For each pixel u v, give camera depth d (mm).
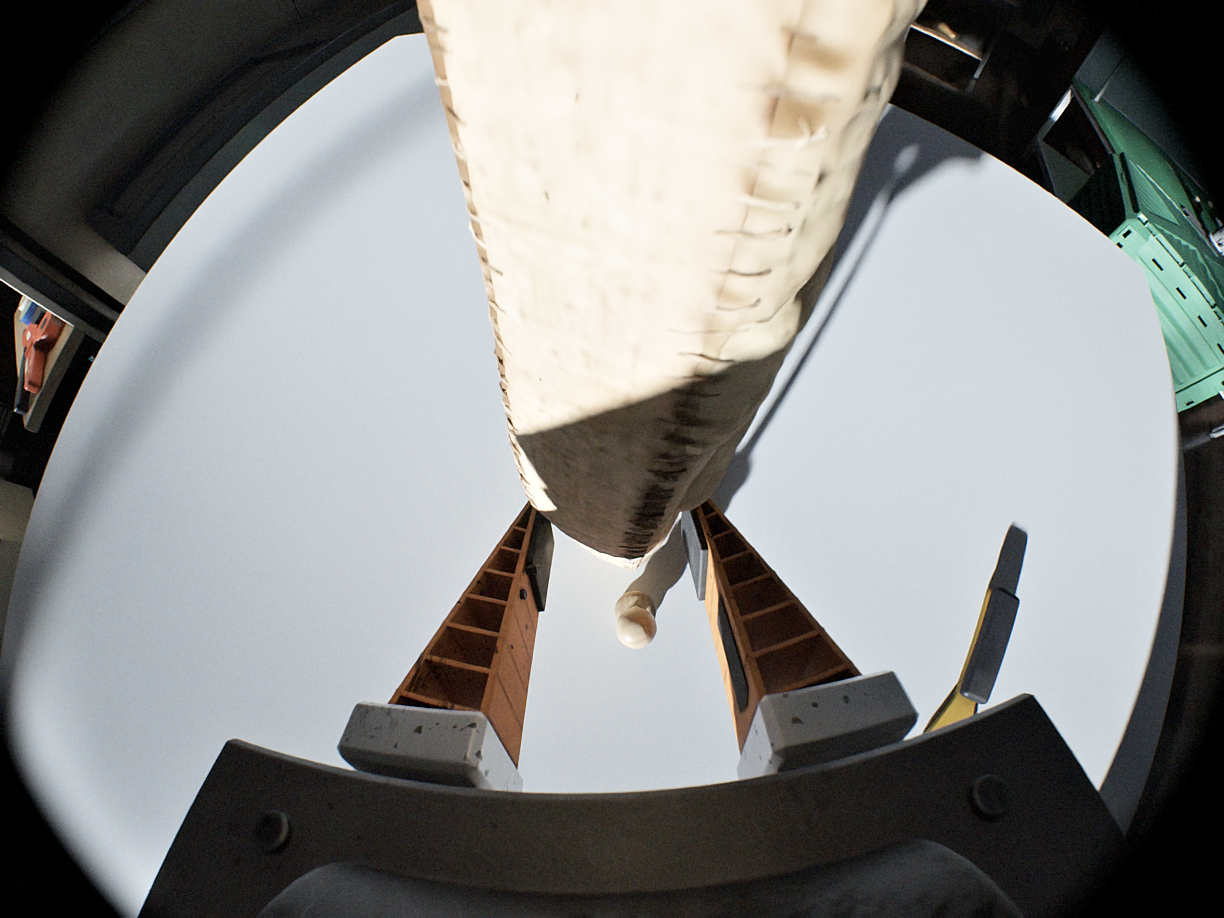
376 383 271
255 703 208
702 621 215
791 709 57
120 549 248
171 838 166
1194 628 743
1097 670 170
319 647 220
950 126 1677
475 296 287
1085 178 1269
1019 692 179
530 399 63
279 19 751
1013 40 2576
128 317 344
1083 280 271
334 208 340
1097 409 230
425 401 264
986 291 268
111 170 589
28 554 255
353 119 404
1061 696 171
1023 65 2281
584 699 206
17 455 1492
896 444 236
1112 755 144
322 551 238
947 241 285
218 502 254
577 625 218
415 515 242
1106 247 287
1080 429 226
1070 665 177
